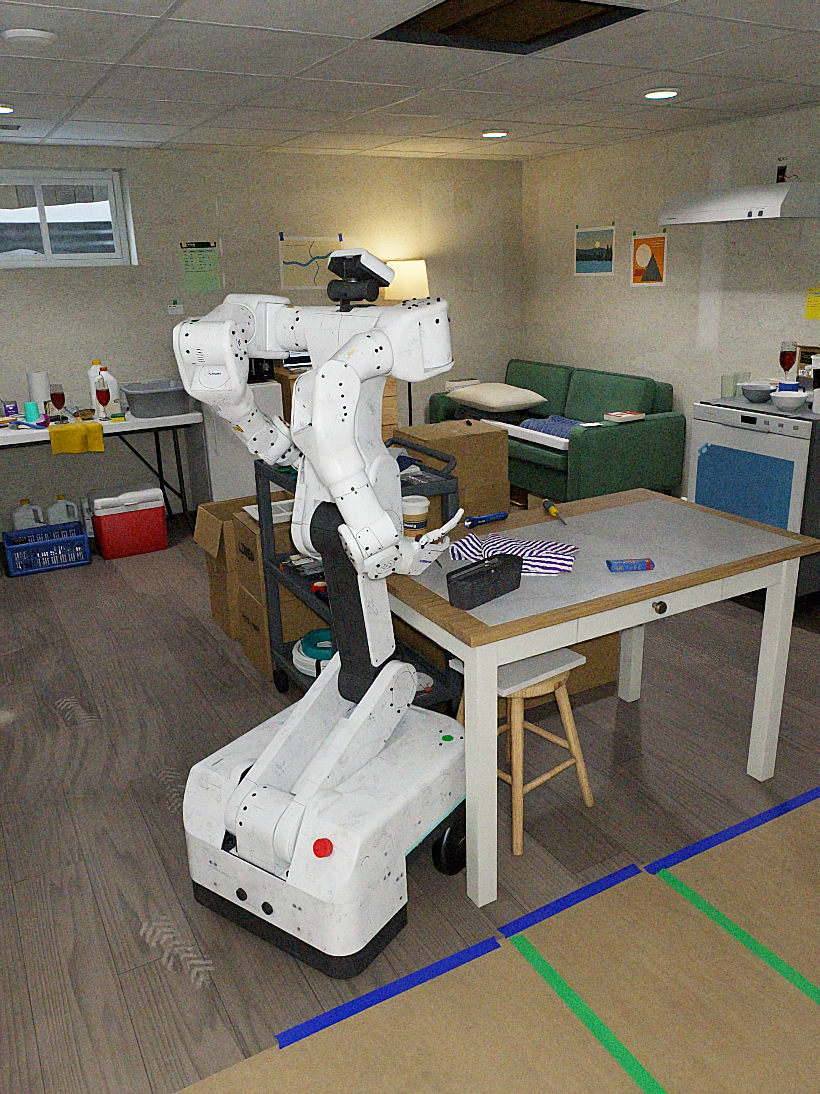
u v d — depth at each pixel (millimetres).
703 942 1954
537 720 2910
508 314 6314
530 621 1860
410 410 5882
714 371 4885
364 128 4342
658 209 5032
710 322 4848
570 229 5727
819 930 1978
